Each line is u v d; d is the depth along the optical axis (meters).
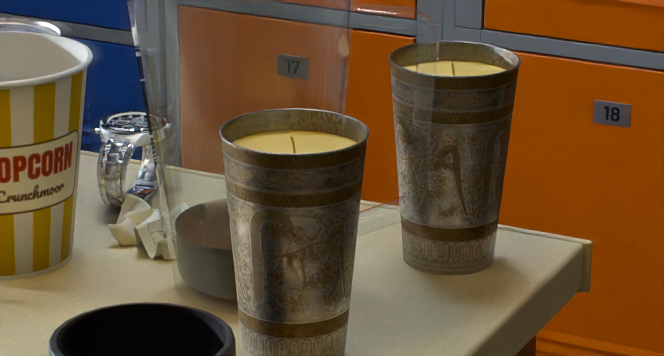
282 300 1.059
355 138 1.082
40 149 1.179
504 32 2.418
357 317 1.157
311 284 1.056
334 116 1.093
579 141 2.413
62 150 1.194
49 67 1.257
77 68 1.180
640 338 2.457
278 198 1.033
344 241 1.059
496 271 1.230
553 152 2.434
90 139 2.757
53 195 1.200
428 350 1.113
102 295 1.185
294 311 1.061
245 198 1.044
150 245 1.246
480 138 1.187
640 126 2.370
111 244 1.267
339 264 1.062
